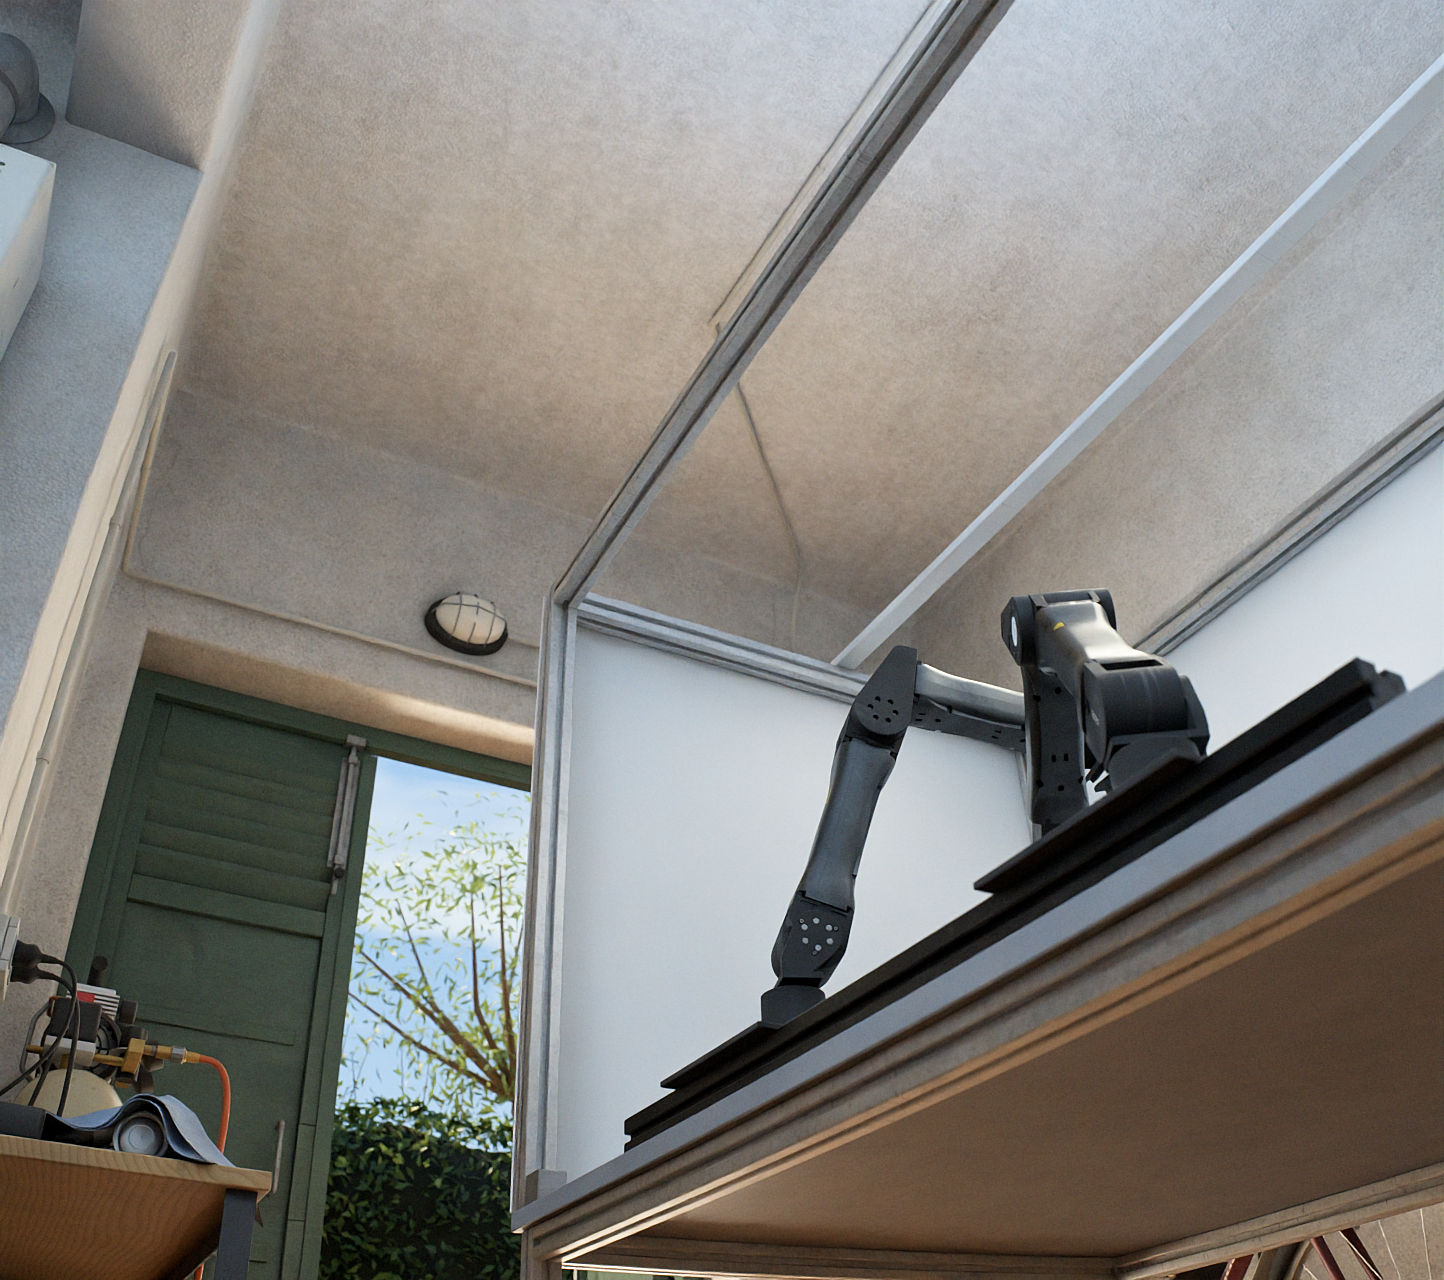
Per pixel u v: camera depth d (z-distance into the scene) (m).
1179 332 1.547
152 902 2.681
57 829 2.456
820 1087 0.948
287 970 2.778
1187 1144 1.191
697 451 3.433
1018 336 3.120
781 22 2.425
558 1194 1.325
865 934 1.913
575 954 1.658
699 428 1.613
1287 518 1.836
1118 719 0.847
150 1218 1.471
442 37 2.424
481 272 2.910
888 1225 1.451
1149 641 2.047
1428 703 0.555
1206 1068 0.975
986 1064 0.821
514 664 3.258
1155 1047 0.920
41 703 1.790
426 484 3.412
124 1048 1.894
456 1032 6.818
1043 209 2.806
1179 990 0.819
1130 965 0.698
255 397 3.195
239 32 1.799
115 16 1.759
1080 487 3.515
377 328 3.033
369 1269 4.897
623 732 1.887
